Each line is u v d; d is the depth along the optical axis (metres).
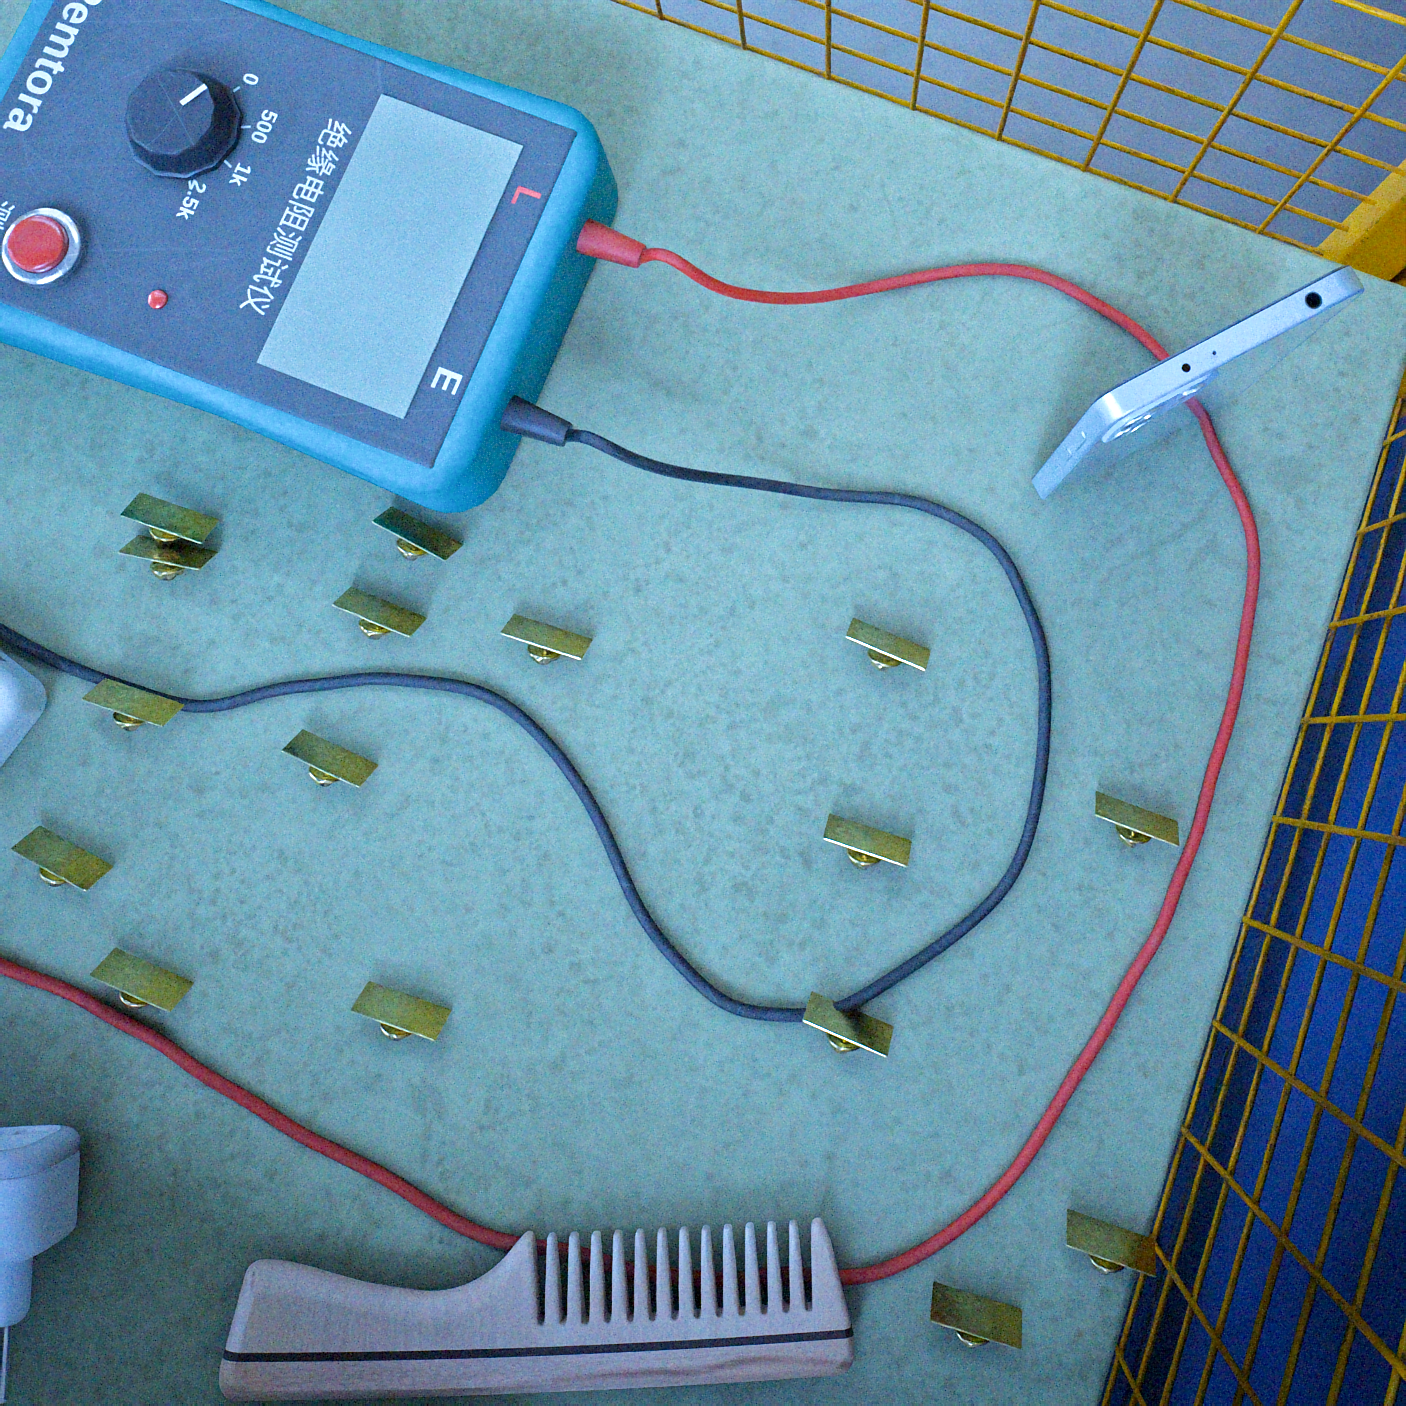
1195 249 0.633
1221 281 0.630
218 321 0.561
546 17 0.655
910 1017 0.568
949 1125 0.560
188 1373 0.541
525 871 0.578
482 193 0.571
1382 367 0.622
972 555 0.605
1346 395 0.620
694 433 0.615
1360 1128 0.656
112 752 0.587
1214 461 0.612
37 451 0.613
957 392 0.619
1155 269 0.631
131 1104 0.560
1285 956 1.151
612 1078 0.563
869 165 0.641
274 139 0.577
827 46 0.988
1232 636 0.599
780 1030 0.566
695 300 0.627
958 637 0.598
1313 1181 0.957
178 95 0.565
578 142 0.578
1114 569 0.604
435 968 0.571
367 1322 0.533
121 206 0.571
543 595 0.601
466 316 0.562
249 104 0.580
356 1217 0.552
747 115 0.645
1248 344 0.460
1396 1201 0.839
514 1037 0.566
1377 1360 0.798
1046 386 0.620
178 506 0.606
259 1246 0.550
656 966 0.571
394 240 0.567
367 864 0.579
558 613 0.600
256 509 0.608
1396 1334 0.788
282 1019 0.567
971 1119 0.560
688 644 0.597
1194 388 0.466
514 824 0.582
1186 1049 0.566
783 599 0.601
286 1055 0.564
